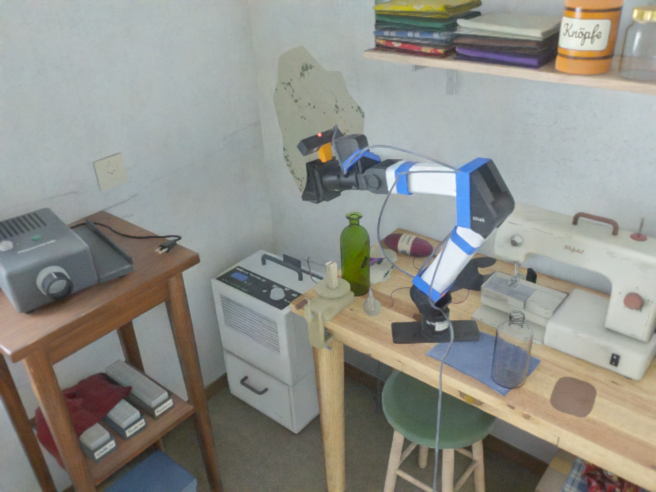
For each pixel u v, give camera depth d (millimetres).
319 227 2122
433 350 1327
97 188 1672
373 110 1752
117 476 1993
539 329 1355
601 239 1183
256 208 2200
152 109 1736
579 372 1247
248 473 1978
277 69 1932
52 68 1480
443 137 1636
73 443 1339
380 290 1547
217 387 2303
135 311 1378
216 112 1923
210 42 1826
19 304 1194
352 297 1492
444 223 1757
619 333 1235
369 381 2289
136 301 1372
